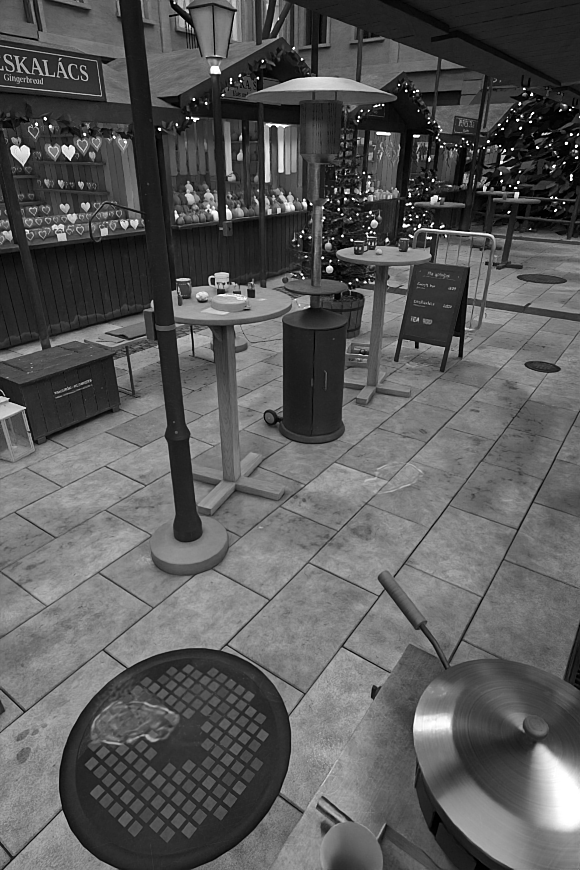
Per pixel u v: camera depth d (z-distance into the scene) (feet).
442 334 15.650
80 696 6.307
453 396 14.255
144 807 5.238
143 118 5.673
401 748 3.125
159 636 7.097
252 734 5.905
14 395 11.305
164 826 5.091
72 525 9.197
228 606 7.577
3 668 6.642
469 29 4.309
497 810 2.403
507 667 3.111
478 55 5.040
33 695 6.315
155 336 6.911
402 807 2.842
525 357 17.058
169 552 8.160
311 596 7.764
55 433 12.204
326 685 6.463
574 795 2.442
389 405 13.713
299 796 5.343
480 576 8.161
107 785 5.415
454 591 7.873
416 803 2.860
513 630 7.234
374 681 6.517
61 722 6.017
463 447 11.768
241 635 7.125
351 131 16.154
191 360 16.580
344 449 11.642
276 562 8.406
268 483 10.115
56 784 5.426
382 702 3.386
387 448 11.699
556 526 9.278
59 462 11.067
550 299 24.017
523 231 45.035
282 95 9.964
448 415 13.206
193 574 8.141
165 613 7.453
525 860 2.275
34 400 11.335
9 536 8.926
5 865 4.825
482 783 2.494
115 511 9.569
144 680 6.497
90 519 9.355
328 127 9.270
